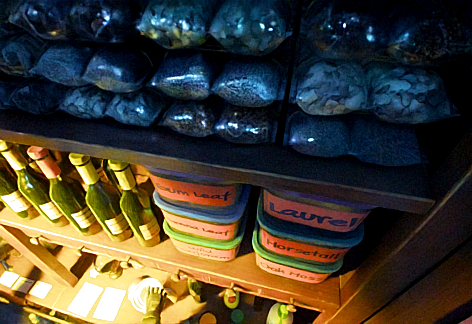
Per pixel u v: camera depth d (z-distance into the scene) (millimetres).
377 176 346
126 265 771
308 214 435
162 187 489
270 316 977
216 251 616
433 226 338
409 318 440
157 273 1238
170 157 382
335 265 545
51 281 1218
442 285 374
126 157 406
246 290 749
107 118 459
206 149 393
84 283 1210
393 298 516
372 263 467
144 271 1246
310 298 608
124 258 820
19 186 639
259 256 598
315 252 506
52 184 605
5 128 442
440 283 380
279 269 600
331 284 628
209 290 1177
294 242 494
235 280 645
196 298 1078
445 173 308
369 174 349
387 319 512
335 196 350
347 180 341
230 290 709
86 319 1099
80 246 823
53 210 705
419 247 374
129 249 705
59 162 966
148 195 612
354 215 407
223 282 751
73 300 1155
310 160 371
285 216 461
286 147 393
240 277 644
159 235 697
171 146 400
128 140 412
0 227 821
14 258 1304
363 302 543
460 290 336
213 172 379
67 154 941
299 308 1116
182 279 1212
